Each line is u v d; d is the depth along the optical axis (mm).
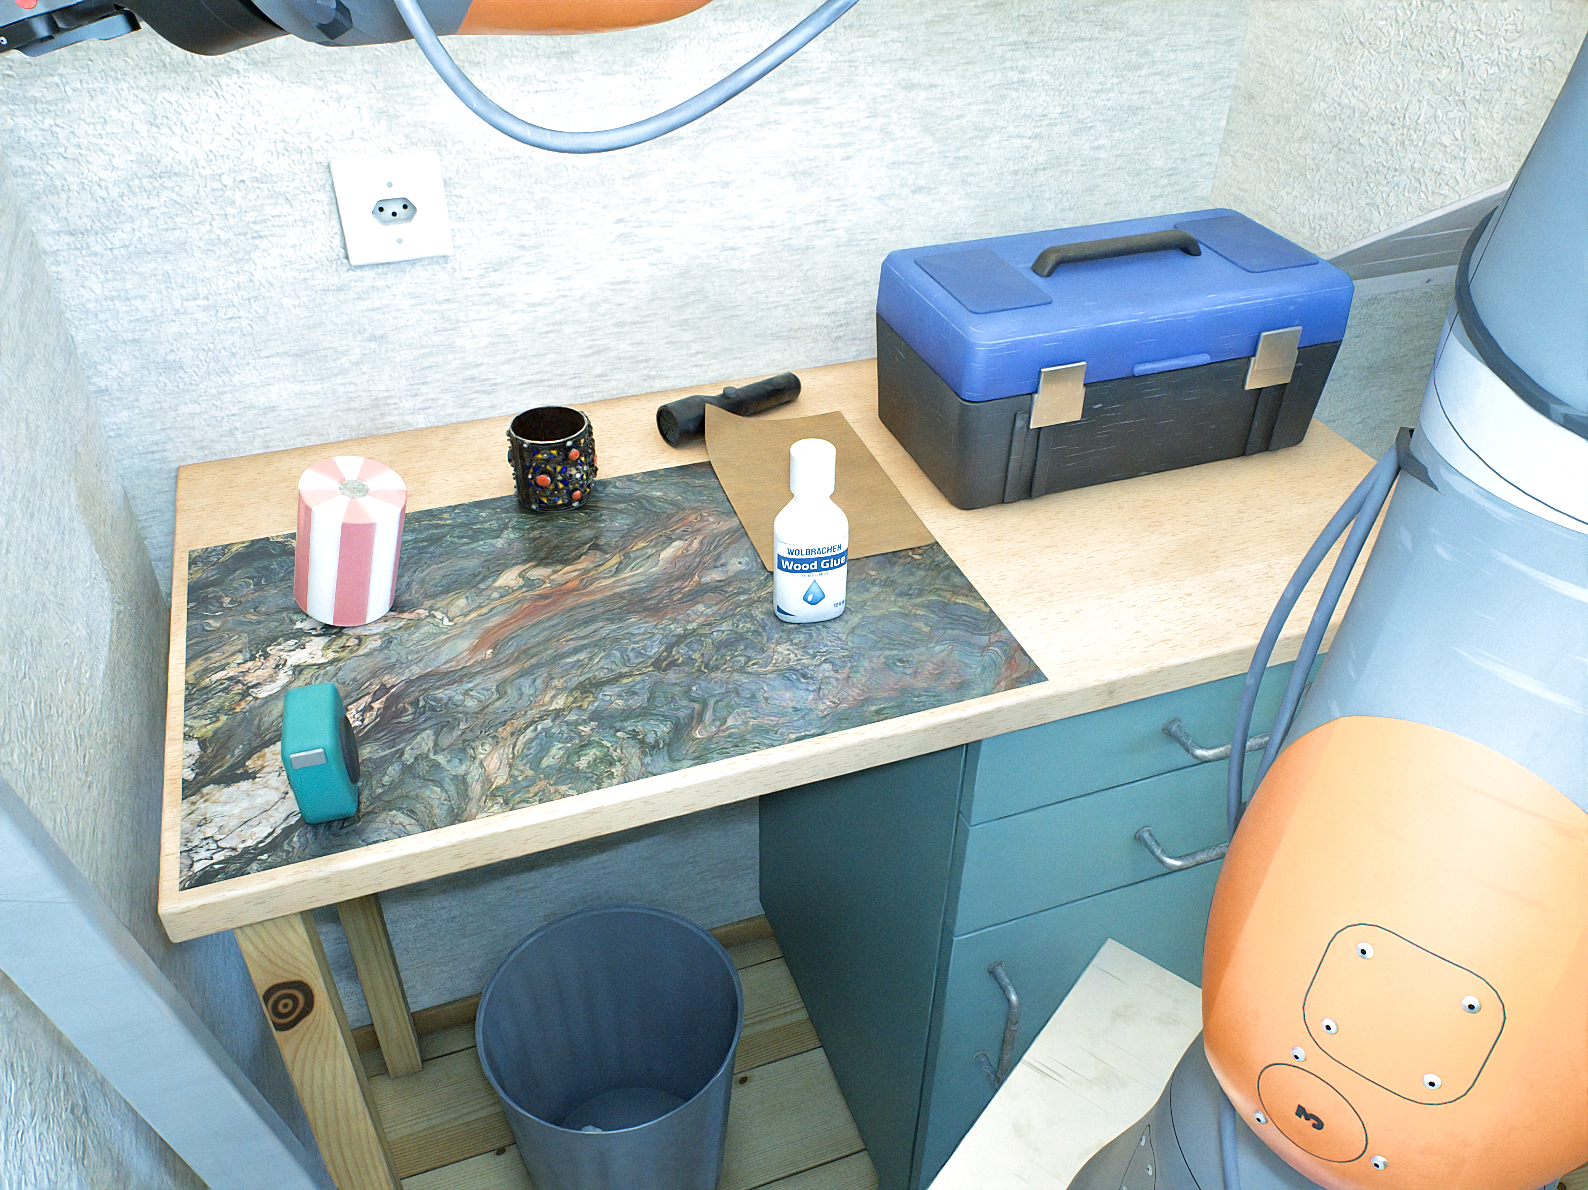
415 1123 1512
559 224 1078
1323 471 1095
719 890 1658
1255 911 437
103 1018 526
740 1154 1485
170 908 705
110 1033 532
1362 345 1490
